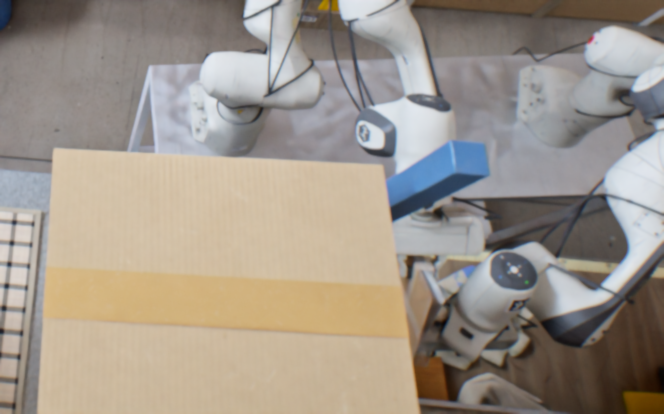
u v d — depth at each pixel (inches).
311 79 56.74
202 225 29.00
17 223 36.71
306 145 69.96
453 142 28.05
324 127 70.77
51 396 26.30
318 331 27.20
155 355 26.89
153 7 114.92
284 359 26.80
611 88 60.42
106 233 28.88
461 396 58.04
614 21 113.30
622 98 61.82
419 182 30.38
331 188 29.65
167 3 115.23
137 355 26.89
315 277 28.08
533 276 45.41
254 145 69.94
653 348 59.91
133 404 26.16
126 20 113.90
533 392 58.50
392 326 27.26
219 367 26.69
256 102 57.68
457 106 71.67
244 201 29.43
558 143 69.21
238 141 66.53
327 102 71.94
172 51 111.42
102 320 27.41
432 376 57.93
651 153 45.53
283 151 69.70
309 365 26.70
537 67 73.12
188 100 72.12
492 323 47.70
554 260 47.74
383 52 111.14
